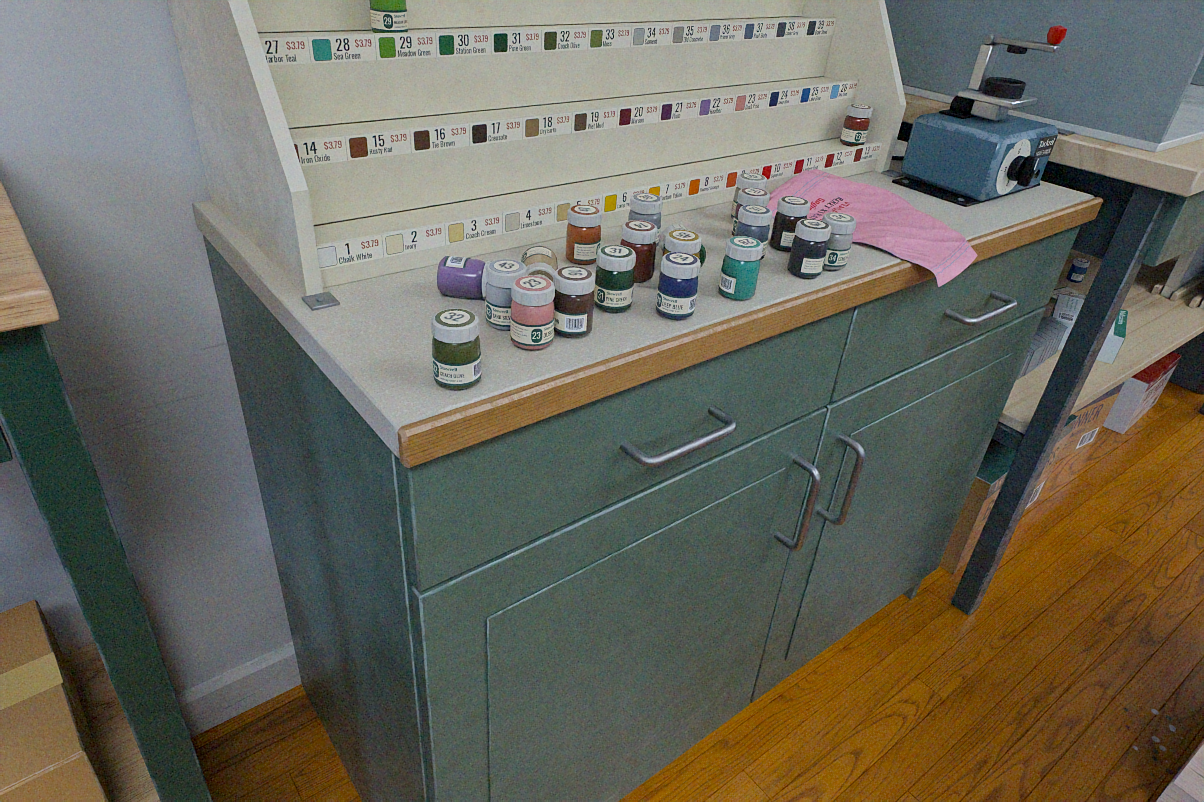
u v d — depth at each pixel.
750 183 0.886
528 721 0.817
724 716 1.167
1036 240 1.055
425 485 0.574
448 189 0.799
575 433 0.652
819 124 1.117
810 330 0.807
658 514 0.791
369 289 0.704
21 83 0.732
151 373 0.925
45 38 0.728
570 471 0.671
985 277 1.010
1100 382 1.485
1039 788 1.236
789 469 0.924
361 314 0.662
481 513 0.626
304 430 0.763
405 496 0.581
